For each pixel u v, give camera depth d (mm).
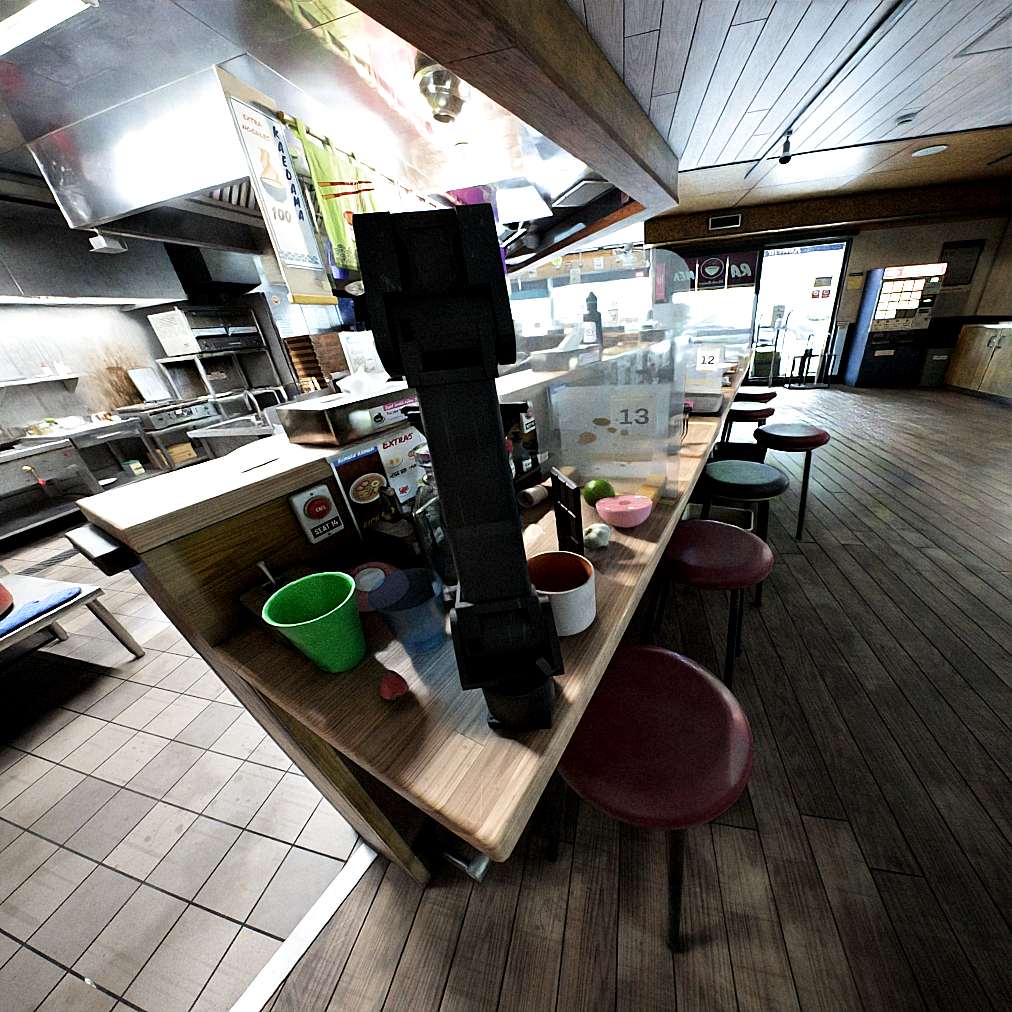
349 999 640
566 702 340
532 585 321
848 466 2623
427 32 971
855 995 591
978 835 766
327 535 539
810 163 2972
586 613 404
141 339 3817
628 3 1272
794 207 4144
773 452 3004
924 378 4546
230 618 456
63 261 2630
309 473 514
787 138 2368
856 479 2425
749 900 719
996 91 2000
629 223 3355
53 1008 642
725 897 727
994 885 692
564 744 325
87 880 827
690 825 459
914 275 4174
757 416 2179
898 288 4259
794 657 1248
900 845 769
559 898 752
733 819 851
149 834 912
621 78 1706
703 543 998
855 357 4837
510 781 281
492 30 986
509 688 301
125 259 2992
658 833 841
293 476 496
